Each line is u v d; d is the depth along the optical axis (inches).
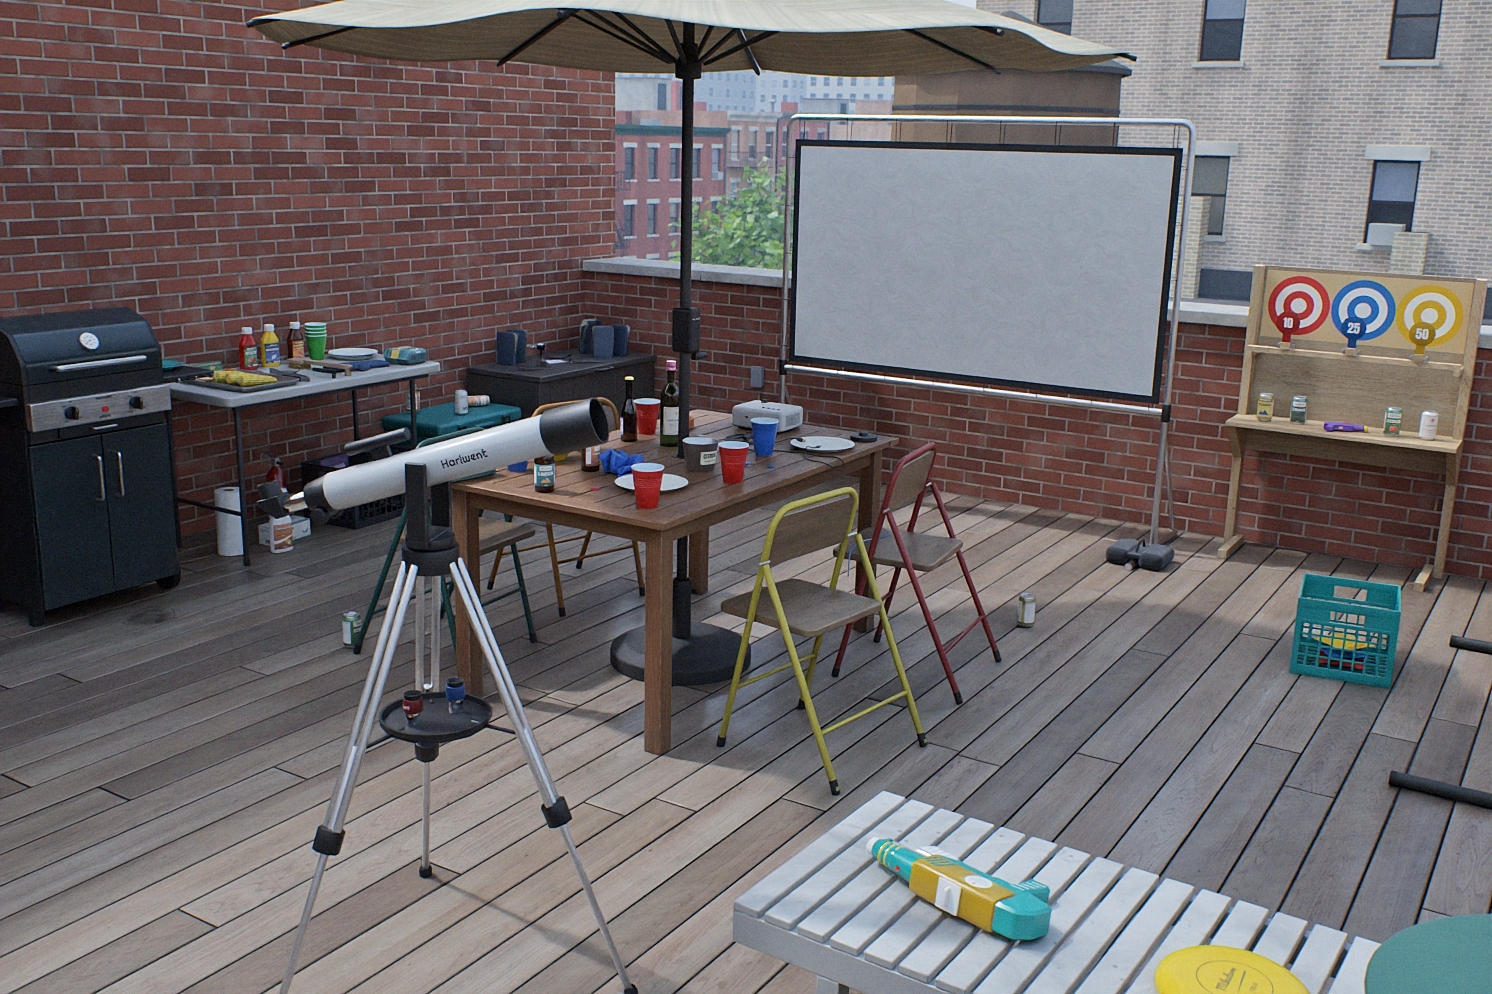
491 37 203.03
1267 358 254.04
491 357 311.72
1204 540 263.79
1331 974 108.94
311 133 261.20
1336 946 106.83
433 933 128.62
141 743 166.66
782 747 169.66
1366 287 242.97
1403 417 243.84
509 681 115.55
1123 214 246.35
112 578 209.68
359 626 198.29
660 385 329.40
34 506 197.92
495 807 152.92
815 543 166.71
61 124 220.28
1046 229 254.27
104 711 175.43
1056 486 281.71
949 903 108.85
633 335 330.79
